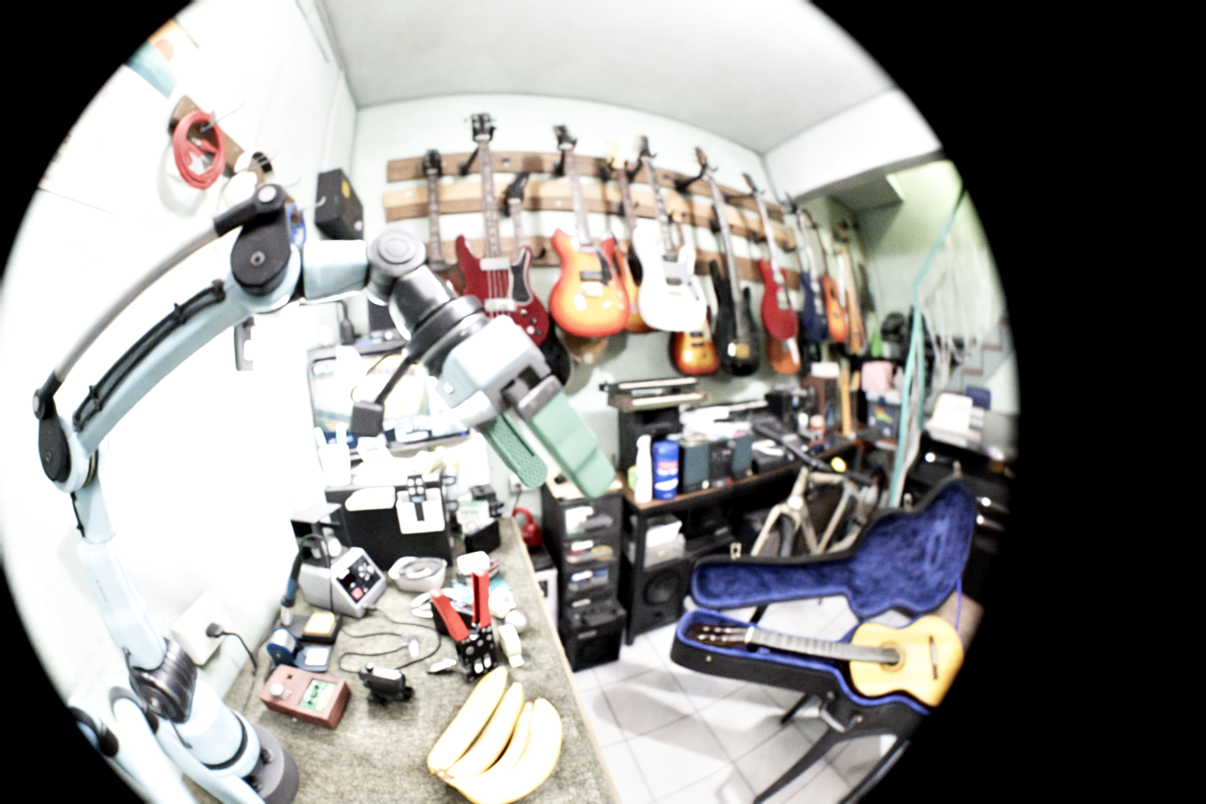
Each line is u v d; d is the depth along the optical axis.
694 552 1.419
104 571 0.118
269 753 0.205
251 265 0.163
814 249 1.642
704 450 1.174
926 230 0.756
